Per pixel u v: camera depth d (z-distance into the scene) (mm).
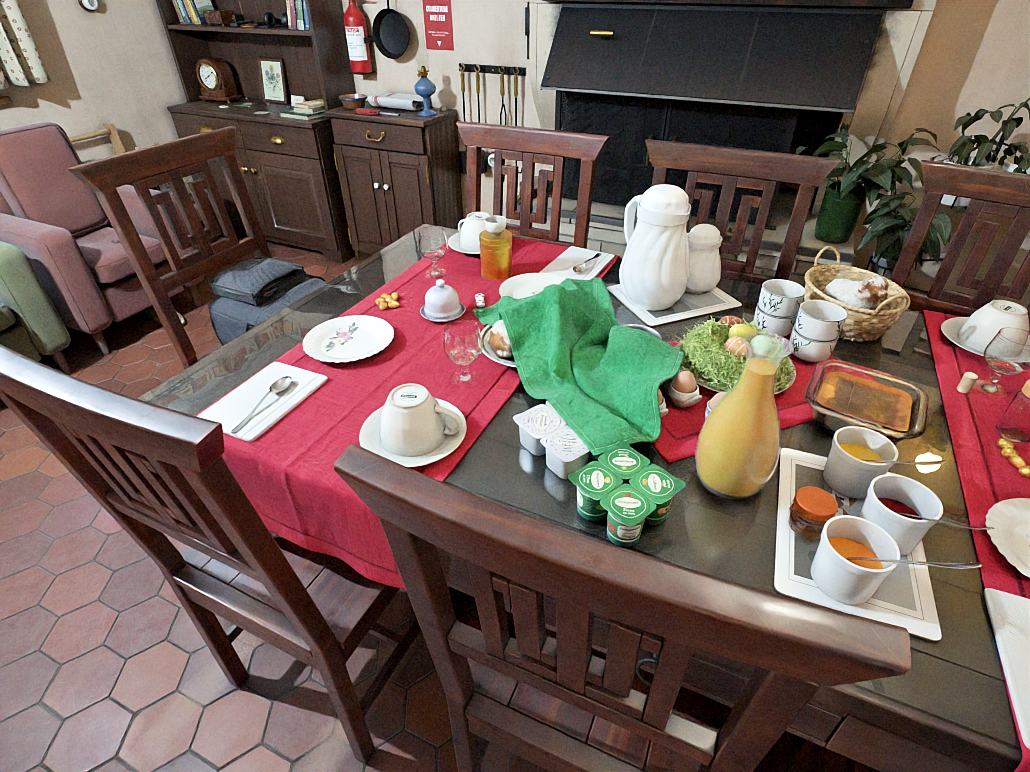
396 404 955
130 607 1602
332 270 3379
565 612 568
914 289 2335
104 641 1521
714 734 656
